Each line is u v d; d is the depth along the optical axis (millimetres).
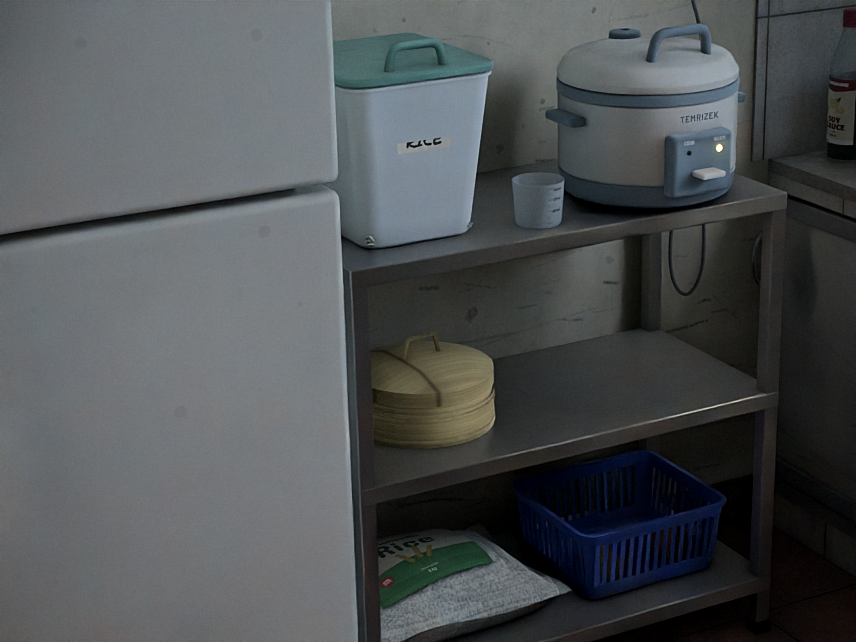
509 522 3023
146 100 1909
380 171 2371
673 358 2875
